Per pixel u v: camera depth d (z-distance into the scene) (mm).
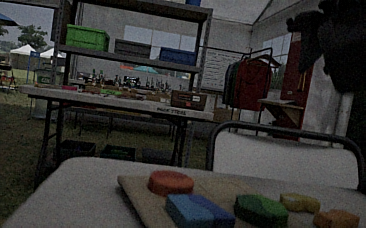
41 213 295
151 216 294
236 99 4414
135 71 5594
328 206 452
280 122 3624
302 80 3258
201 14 2836
